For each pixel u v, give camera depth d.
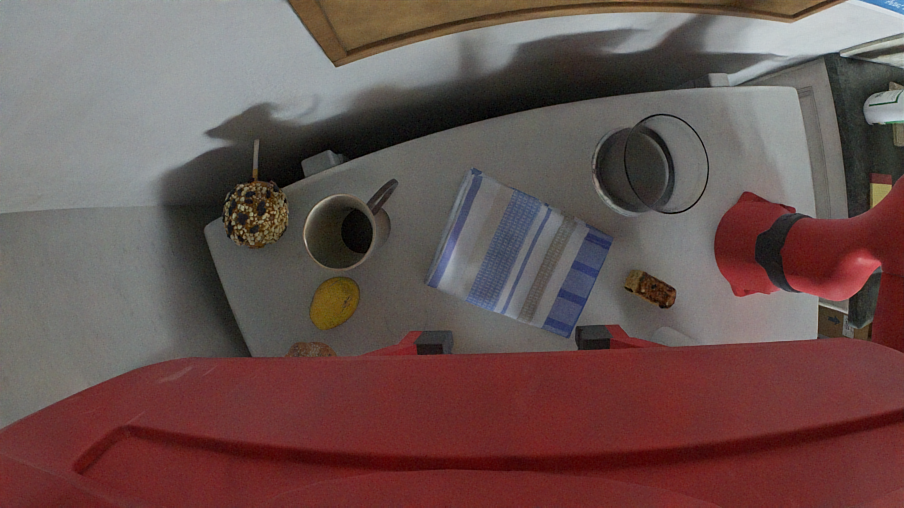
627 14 0.324
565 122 0.479
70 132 0.150
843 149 0.532
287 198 0.448
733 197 0.551
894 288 0.273
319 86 0.323
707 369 0.063
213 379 0.067
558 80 0.557
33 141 0.125
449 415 0.054
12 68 0.066
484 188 0.471
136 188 0.318
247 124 0.331
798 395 0.050
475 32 0.315
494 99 0.591
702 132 0.511
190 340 0.448
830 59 0.461
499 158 0.482
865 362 0.058
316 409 0.056
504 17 0.272
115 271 0.317
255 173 0.393
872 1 0.223
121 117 0.182
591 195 0.516
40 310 0.200
